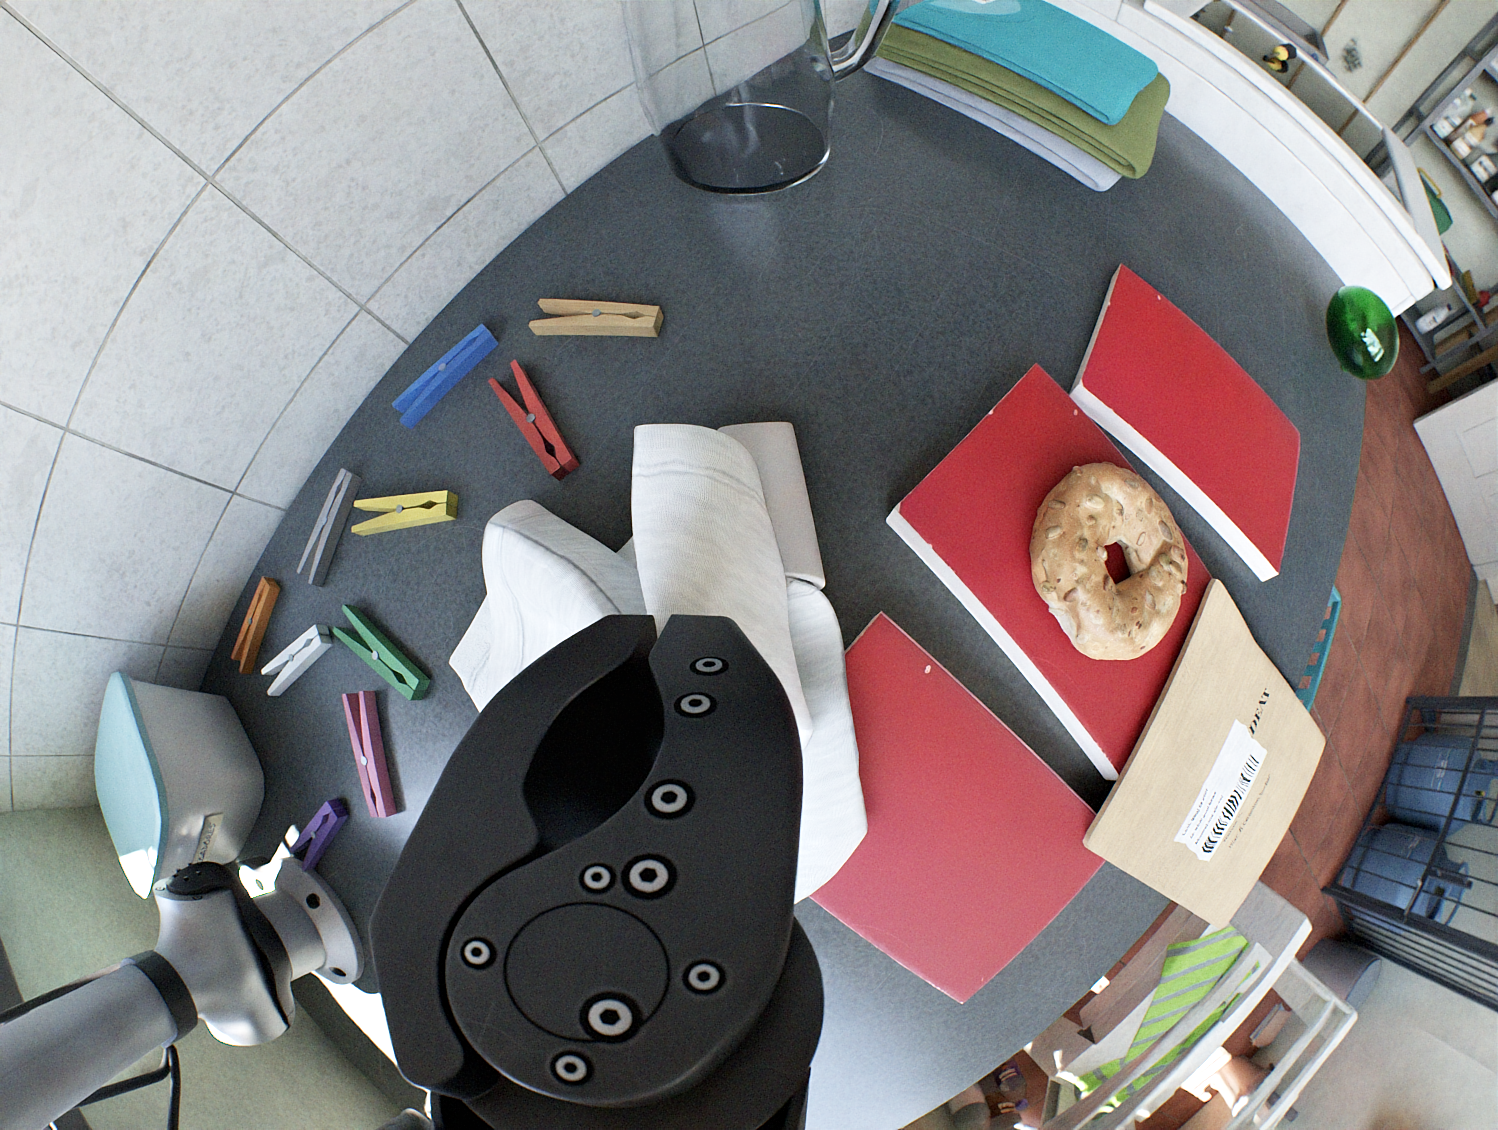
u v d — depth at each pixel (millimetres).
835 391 271
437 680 278
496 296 314
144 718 199
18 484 102
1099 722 211
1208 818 193
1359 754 715
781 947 62
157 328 153
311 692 292
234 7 63
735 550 182
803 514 228
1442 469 655
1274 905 310
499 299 313
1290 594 207
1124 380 233
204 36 64
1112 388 233
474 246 307
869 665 233
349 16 112
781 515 221
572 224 315
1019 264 267
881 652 232
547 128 268
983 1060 195
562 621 212
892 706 228
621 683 126
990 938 201
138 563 215
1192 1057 240
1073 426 233
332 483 313
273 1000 175
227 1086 135
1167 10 192
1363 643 777
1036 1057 500
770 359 278
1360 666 769
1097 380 235
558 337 300
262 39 88
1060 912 209
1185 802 199
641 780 142
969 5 235
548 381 296
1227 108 235
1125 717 208
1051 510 211
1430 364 670
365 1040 246
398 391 314
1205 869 191
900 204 284
